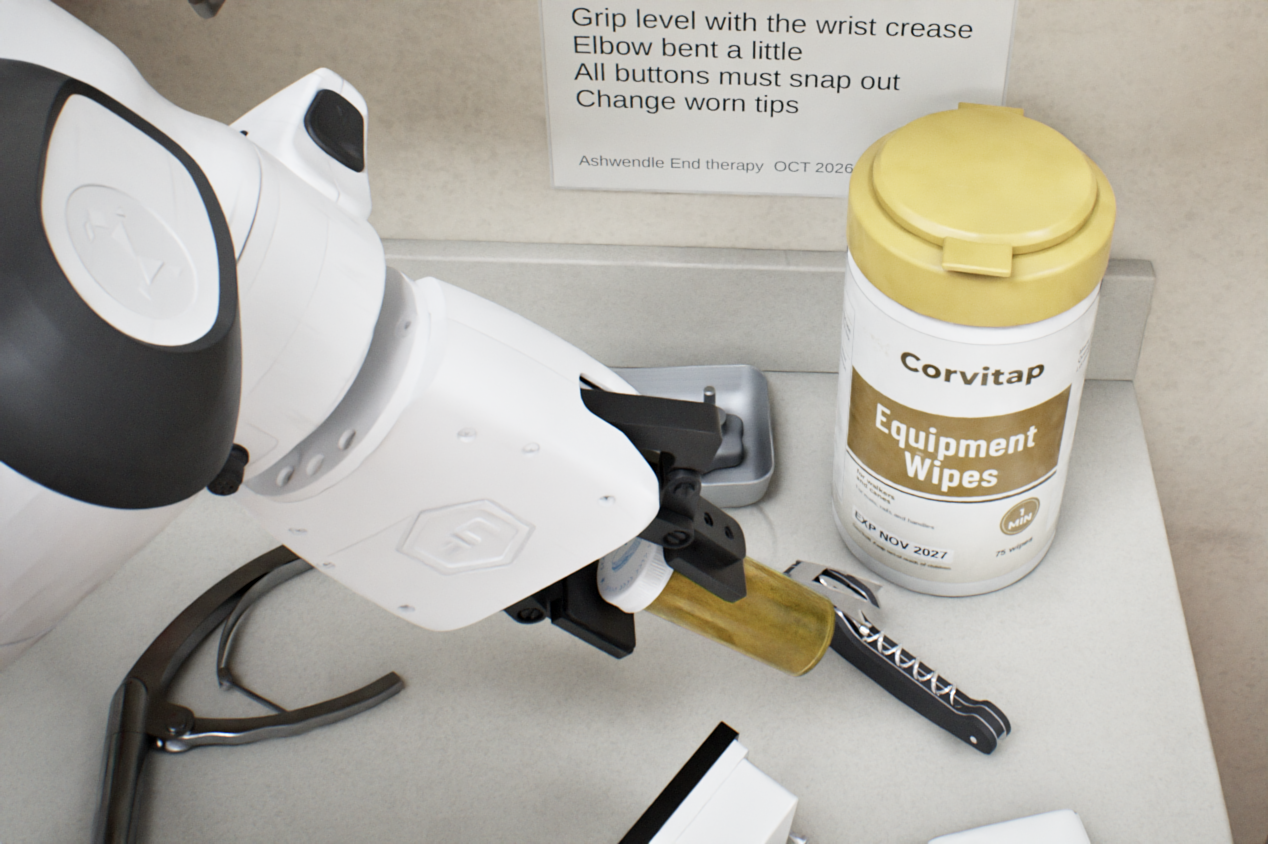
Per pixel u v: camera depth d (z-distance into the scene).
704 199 0.809
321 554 0.510
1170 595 0.753
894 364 0.675
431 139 0.787
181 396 0.334
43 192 0.329
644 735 0.684
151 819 0.645
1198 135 0.789
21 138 0.335
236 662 0.703
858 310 0.683
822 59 0.760
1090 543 0.775
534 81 0.768
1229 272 0.839
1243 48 0.760
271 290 0.430
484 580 0.529
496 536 0.514
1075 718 0.699
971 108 0.702
